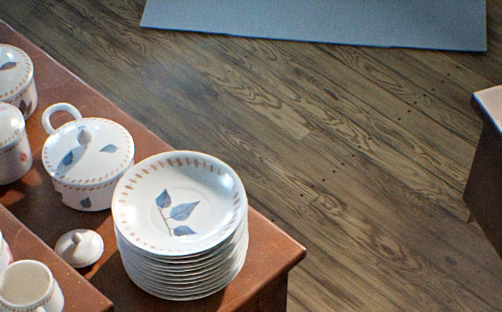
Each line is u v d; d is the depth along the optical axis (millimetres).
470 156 2131
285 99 2245
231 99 2249
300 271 1965
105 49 2357
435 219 2033
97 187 1061
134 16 2423
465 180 2092
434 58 2311
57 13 2437
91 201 1081
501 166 1259
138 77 2298
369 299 1922
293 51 2337
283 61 2318
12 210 1107
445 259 1973
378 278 1950
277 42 2356
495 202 1306
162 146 1159
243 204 968
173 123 2209
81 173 1056
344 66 2303
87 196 1072
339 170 2117
